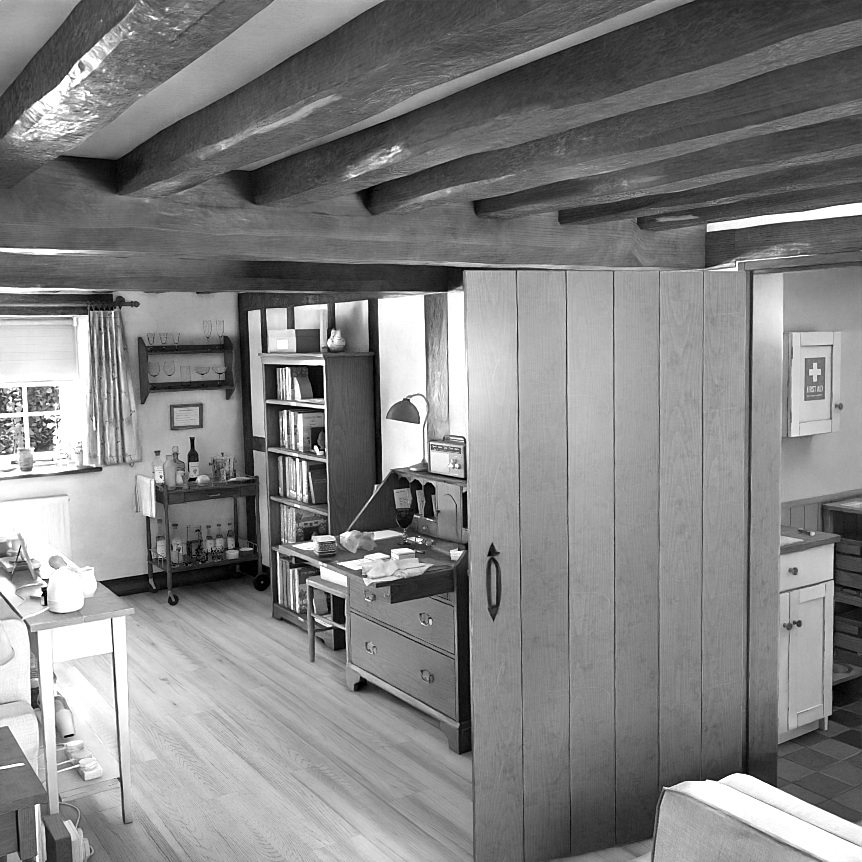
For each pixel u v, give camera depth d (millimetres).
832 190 2595
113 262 3825
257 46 1407
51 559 3961
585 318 3027
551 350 2996
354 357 5282
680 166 2177
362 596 4586
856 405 4771
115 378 6339
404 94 1388
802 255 3070
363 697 4624
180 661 5204
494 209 2755
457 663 3948
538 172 2050
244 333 6854
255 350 6725
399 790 3664
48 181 2179
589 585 3107
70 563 4087
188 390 6581
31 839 2357
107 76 1244
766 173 2364
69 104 1400
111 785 3406
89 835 3377
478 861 3051
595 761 3167
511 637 3028
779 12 1140
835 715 4290
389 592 3774
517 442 2982
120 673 3397
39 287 3718
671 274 3118
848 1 1066
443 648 4027
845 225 2933
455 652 3953
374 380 5369
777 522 3445
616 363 3076
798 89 1504
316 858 3196
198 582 6877
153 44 1125
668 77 1303
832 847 1541
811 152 1903
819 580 4000
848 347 4703
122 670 3400
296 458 5702
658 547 3186
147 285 3936
